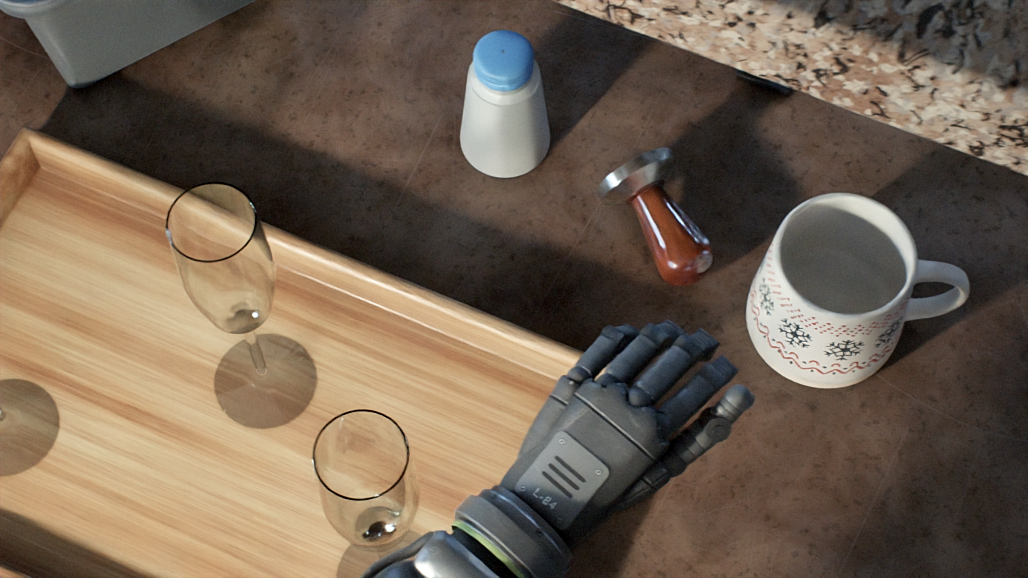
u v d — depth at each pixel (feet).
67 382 3.715
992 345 3.762
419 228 3.893
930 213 3.898
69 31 3.821
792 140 3.980
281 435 3.660
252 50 4.095
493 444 3.648
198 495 3.606
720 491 3.628
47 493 3.610
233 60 4.083
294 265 3.797
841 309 3.773
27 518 3.588
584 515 2.894
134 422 3.675
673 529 3.594
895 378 3.731
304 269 3.792
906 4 2.132
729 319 3.793
